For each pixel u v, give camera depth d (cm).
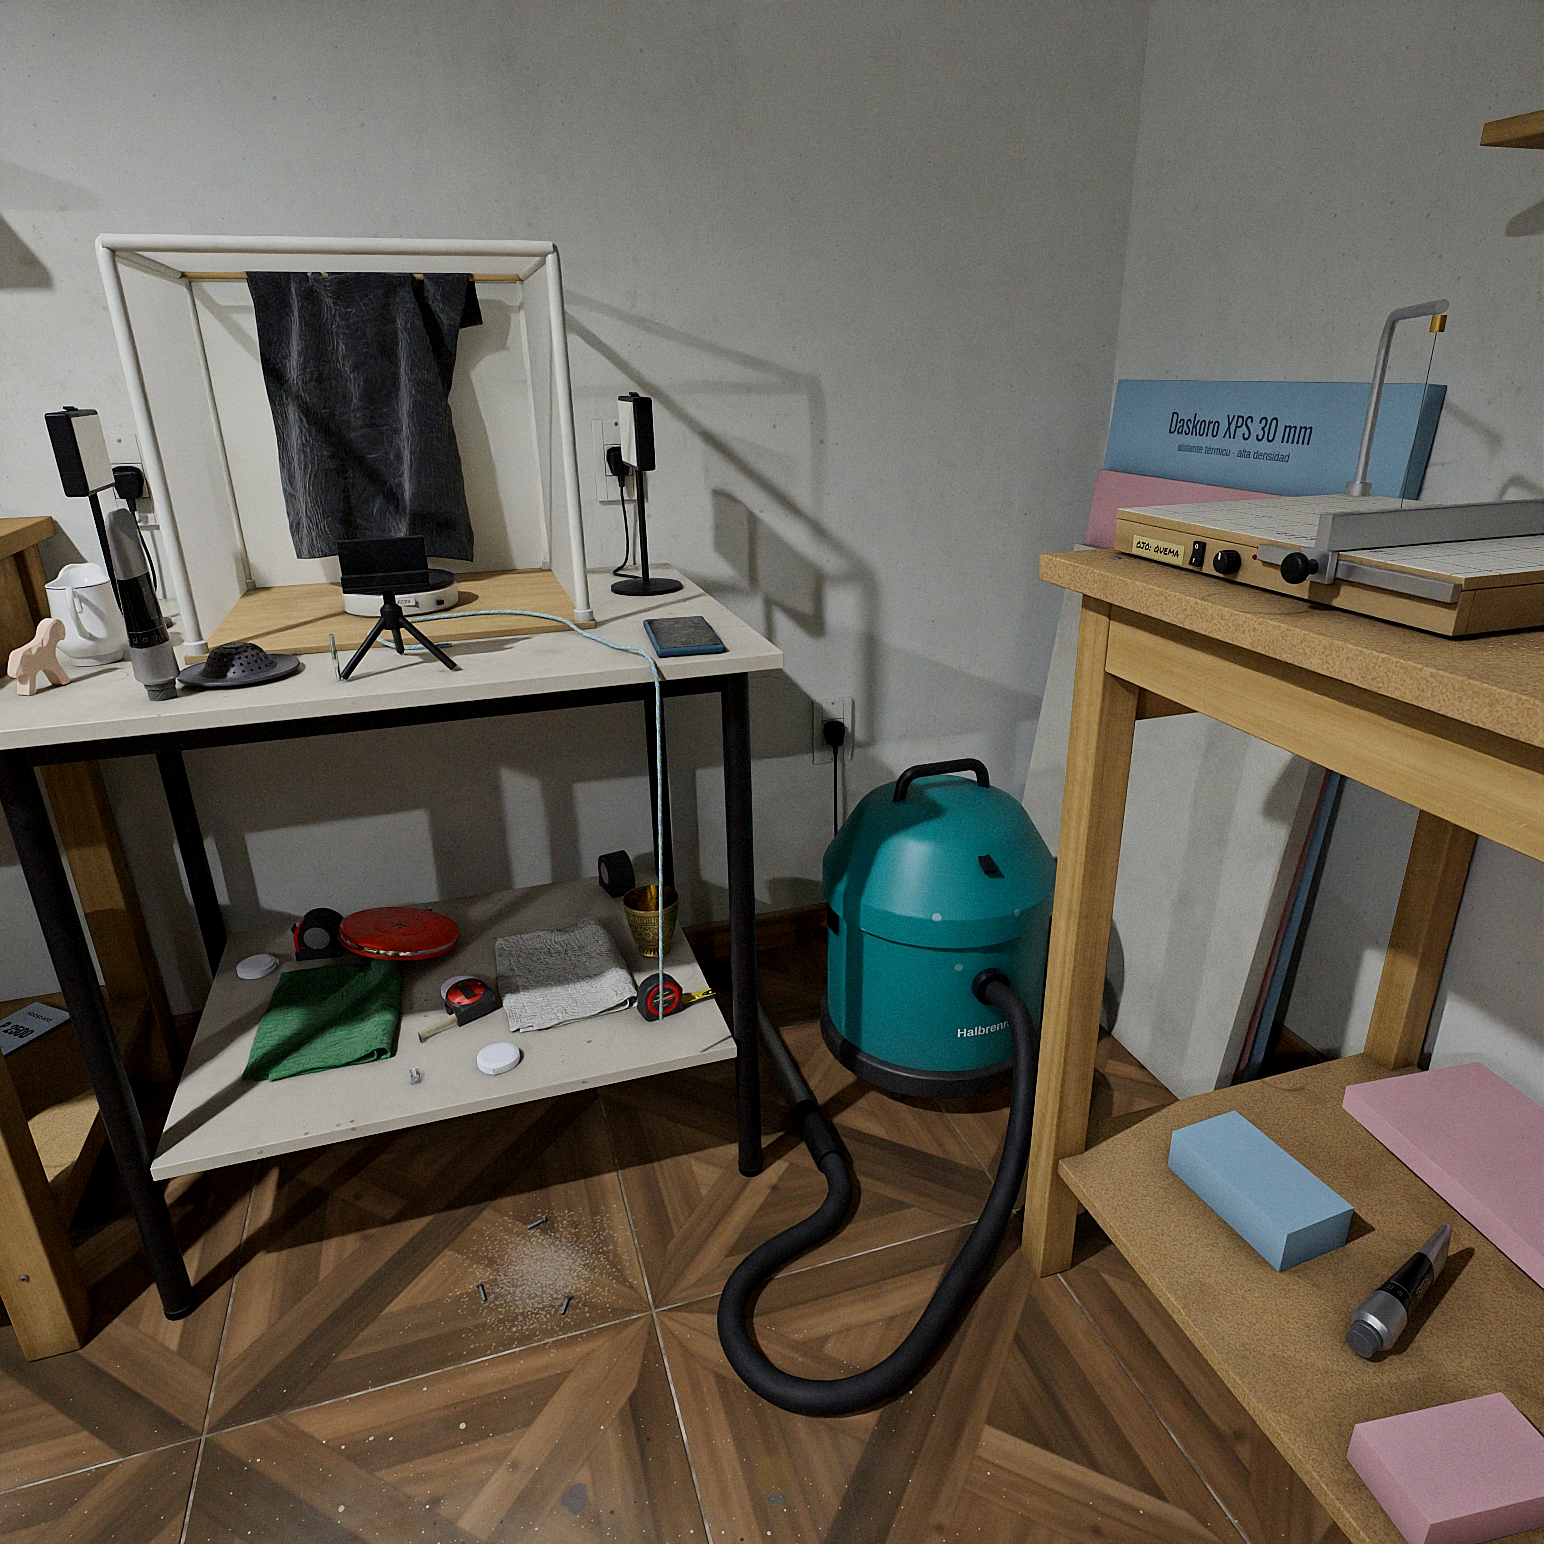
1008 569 184.8
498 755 167.8
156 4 123.0
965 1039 145.3
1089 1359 114.4
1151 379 169.0
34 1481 103.7
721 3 140.8
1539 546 73.5
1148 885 159.8
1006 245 164.4
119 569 93.1
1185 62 153.0
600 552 161.5
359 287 131.1
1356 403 128.8
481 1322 120.1
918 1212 134.6
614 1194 138.4
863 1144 146.4
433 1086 125.7
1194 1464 103.5
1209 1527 97.8
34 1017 150.0
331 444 135.5
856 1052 152.0
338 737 159.0
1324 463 133.7
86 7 121.1
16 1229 110.2
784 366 160.3
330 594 141.0
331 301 131.1
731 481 164.0
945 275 163.1
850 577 176.0
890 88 151.1
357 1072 128.5
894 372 166.0
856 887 143.4
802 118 148.9
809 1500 100.7
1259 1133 114.4
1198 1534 97.2
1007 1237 130.5
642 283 150.0
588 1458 105.0
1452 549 72.9
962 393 170.7
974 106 155.6
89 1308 120.9
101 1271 127.9
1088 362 175.7
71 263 129.0
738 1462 104.3
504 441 148.8
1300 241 137.5
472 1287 124.7
